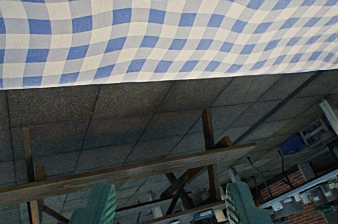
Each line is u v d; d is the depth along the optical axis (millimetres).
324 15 540
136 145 2888
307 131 4200
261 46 562
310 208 6578
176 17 430
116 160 3077
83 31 399
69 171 2945
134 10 395
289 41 580
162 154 3353
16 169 2538
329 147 5443
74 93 1848
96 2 366
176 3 407
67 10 363
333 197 3725
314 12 522
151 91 2104
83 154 2692
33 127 2043
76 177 1824
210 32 483
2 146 2137
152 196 4637
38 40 388
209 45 512
